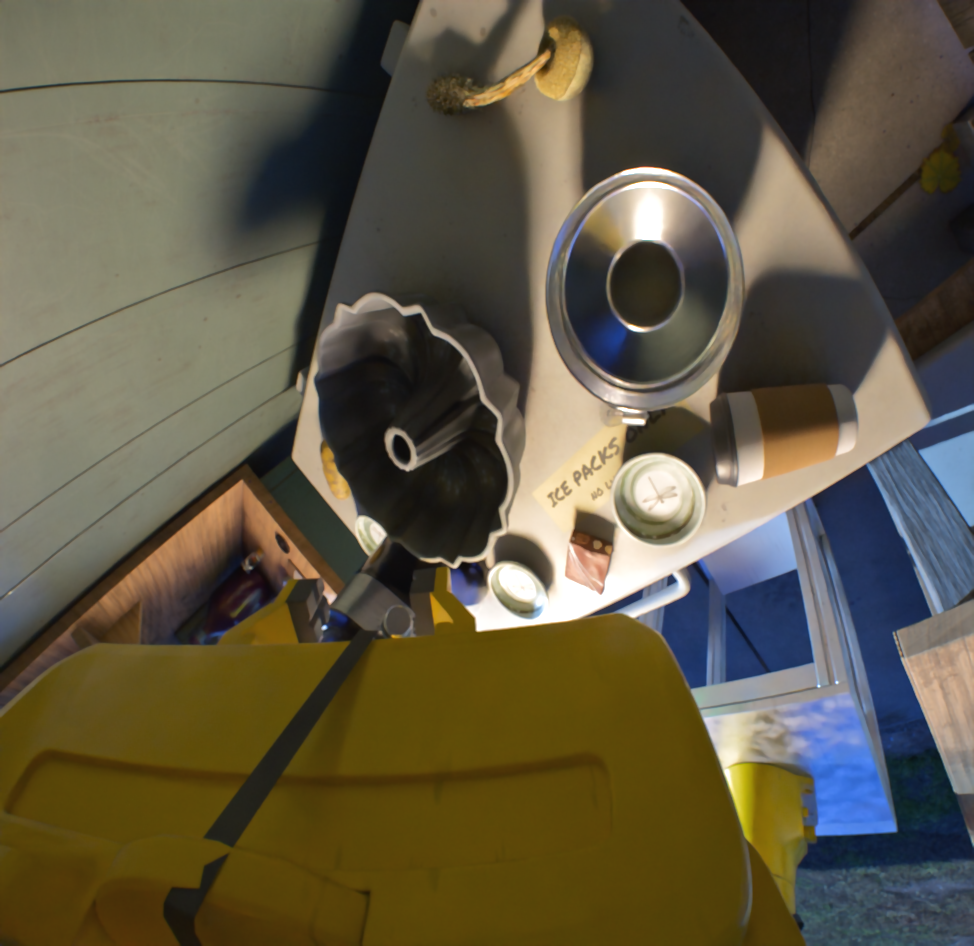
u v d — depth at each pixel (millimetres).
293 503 789
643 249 276
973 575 284
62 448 325
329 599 785
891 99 540
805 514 624
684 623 1497
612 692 81
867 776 426
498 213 315
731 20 621
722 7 616
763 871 56
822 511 1020
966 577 290
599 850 54
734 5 604
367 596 457
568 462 406
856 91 569
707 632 1460
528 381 383
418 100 293
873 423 244
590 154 260
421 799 66
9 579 332
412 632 447
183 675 88
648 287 288
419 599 135
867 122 584
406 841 59
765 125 200
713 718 522
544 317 342
